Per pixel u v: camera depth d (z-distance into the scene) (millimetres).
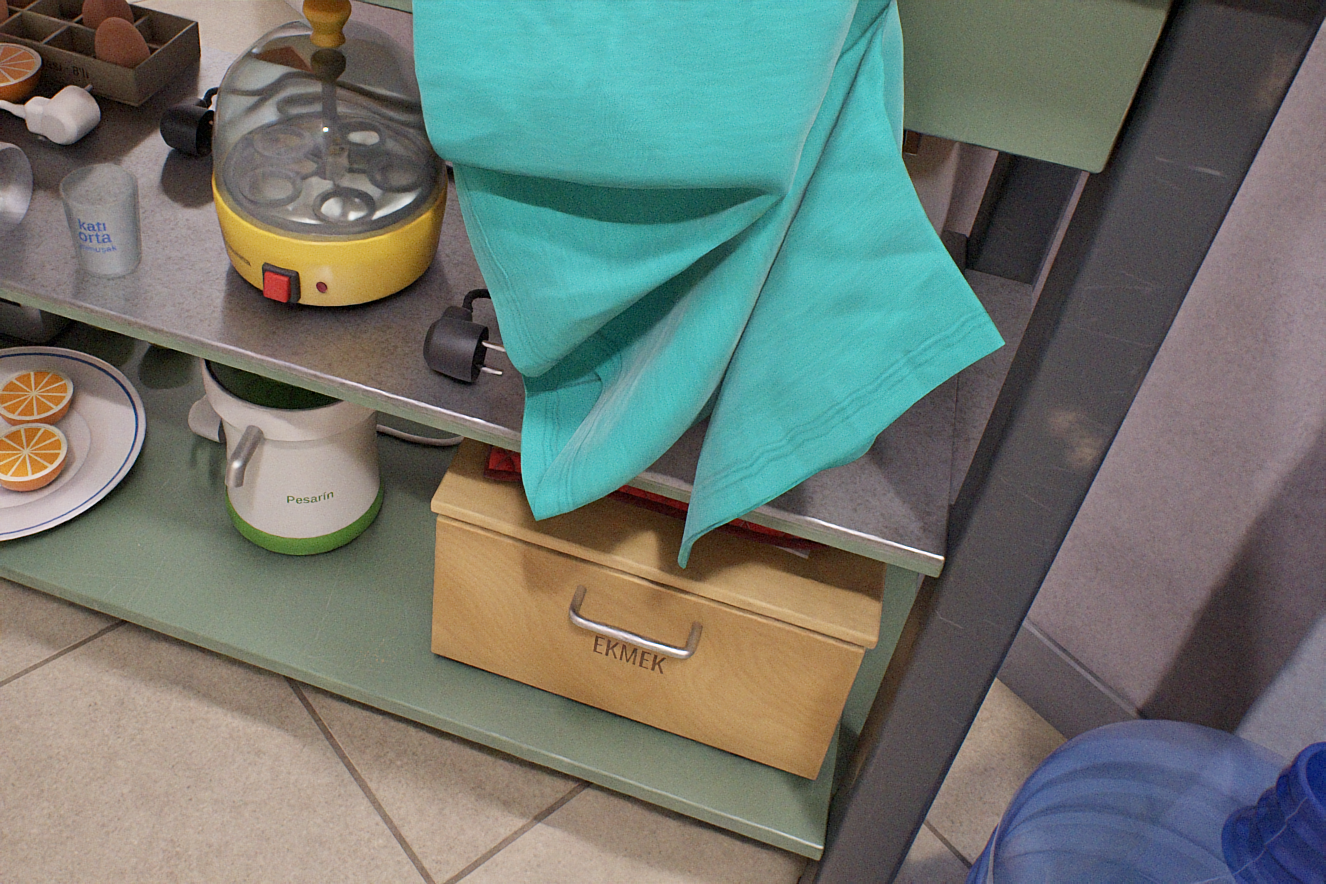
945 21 563
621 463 615
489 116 548
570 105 525
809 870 1006
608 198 580
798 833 954
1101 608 1159
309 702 1190
